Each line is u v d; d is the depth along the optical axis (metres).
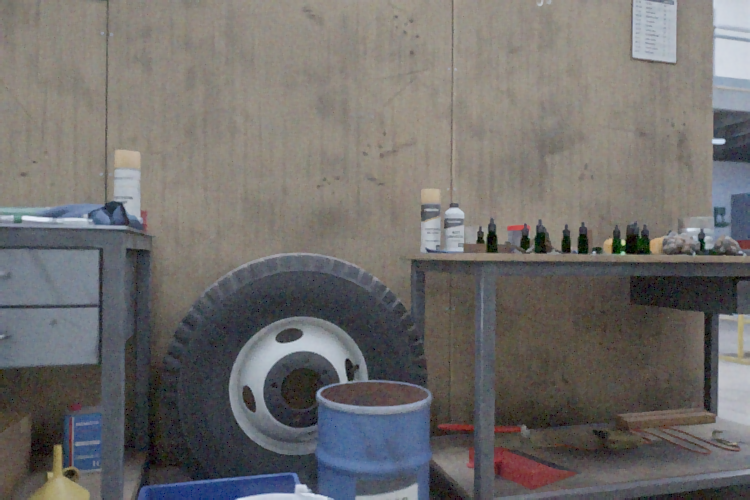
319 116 1.978
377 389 1.610
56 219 1.299
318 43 1.976
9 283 1.199
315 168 1.974
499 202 2.159
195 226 1.870
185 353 1.618
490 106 2.148
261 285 1.665
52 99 1.759
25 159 1.740
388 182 2.044
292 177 1.953
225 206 1.895
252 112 1.918
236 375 1.726
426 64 2.081
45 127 1.754
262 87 1.926
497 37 2.156
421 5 2.075
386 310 1.754
